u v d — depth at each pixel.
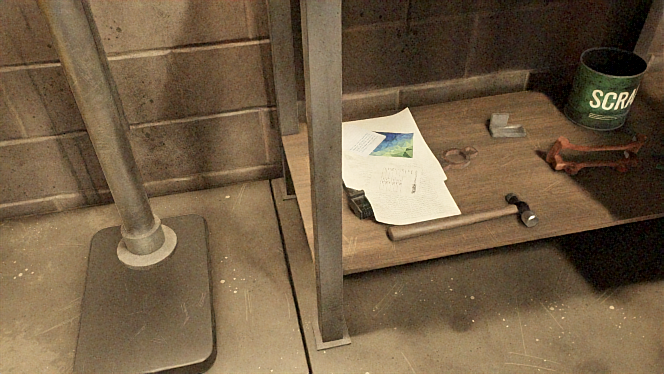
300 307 1.366
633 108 1.587
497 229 1.243
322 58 0.804
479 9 1.501
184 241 1.477
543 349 1.271
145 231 1.378
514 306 1.360
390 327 1.320
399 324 1.326
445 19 1.500
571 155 1.435
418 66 1.576
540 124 1.538
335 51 0.801
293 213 1.614
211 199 1.665
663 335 1.296
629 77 1.404
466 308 1.357
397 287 1.408
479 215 1.244
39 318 1.358
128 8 1.298
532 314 1.342
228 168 1.663
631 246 1.500
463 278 1.426
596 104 1.469
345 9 1.416
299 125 1.554
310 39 0.780
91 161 1.544
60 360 1.271
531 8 1.538
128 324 1.286
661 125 1.524
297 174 1.396
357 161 1.428
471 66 1.616
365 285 1.414
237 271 1.455
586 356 1.257
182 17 1.338
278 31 1.318
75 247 1.529
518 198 1.317
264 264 1.471
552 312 1.346
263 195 1.674
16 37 1.288
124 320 1.294
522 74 1.678
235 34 1.395
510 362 1.248
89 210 1.638
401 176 1.381
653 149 1.447
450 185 1.356
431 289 1.401
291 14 1.393
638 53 1.605
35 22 1.276
